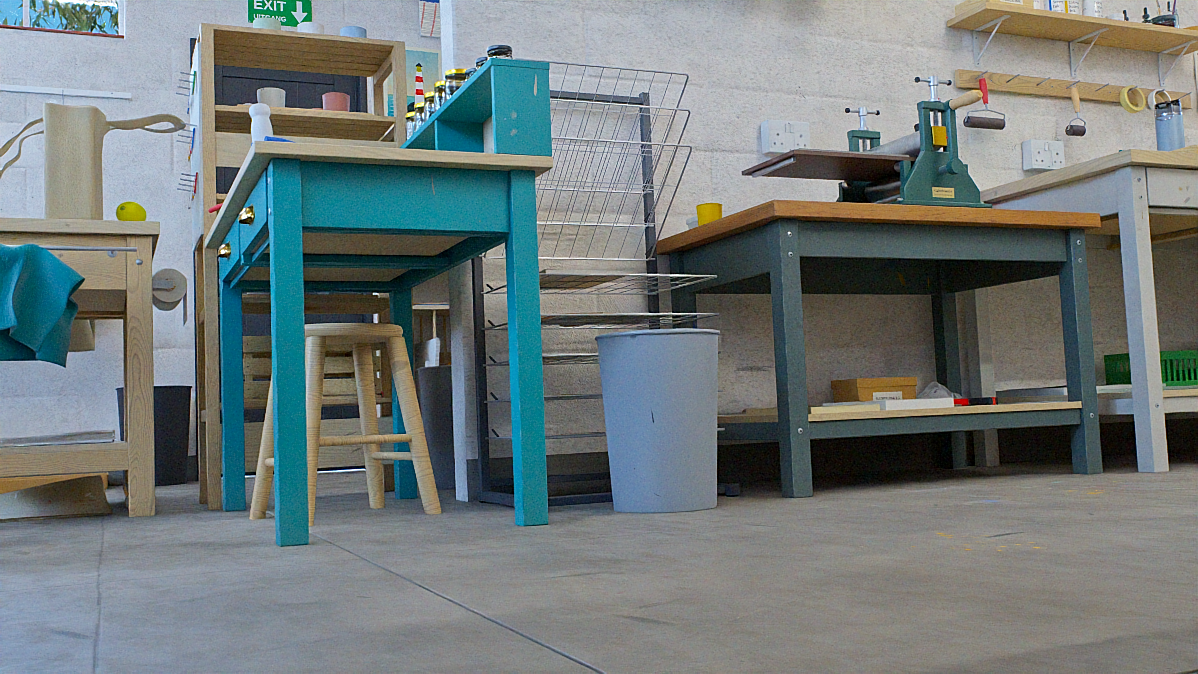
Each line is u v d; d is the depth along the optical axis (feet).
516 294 7.716
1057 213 10.219
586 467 10.537
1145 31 13.145
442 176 7.631
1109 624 3.567
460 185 7.676
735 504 8.647
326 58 11.897
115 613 4.640
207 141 10.758
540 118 7.791
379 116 11.455
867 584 4.558
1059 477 10.025
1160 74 13.964
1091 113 13.483
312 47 11.533
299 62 11.989
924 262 12.020
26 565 6.546
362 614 4.357
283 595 4.940
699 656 3.357
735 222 9.585
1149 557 4.968
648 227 10.795
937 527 6.494
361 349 9.630
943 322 11.982
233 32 11.000
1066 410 10.241
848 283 11.609
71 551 7.239
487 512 8.890
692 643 3.549
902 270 11.896
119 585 5.500
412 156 7.407
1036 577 4.552
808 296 11.671
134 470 10.078
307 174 7.273
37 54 16.563
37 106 16.503
